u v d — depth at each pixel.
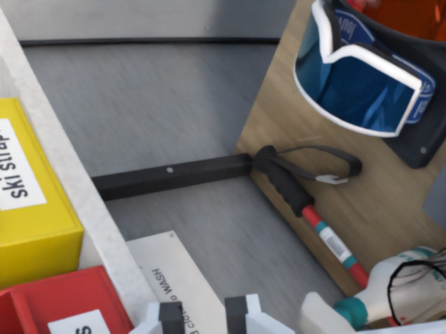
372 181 0.679
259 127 0.841
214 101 1.048
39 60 0.967
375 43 0.605
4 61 0.438
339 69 0.555
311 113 0.748
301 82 0.613
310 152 0.760
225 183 0.873
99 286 0.307
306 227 0.788
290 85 0.773
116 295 0.306
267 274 0.752
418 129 0.607
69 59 1.000
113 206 0.756
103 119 0.896
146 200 0.786
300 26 0.740
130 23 1.051
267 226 0.827
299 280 0.763
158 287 0.669
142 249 0.707
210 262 0.736
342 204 0.725
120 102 0.948
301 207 0.746
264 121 0.829
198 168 0.802
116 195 0.732
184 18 1.115
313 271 0.785
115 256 0.322
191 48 1.185
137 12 1.042
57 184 0.357
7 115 0.397
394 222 0.659
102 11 0.997
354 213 0.710
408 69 0.535
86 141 0.841
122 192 0.735
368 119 0.566
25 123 0.396
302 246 0.818
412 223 0.638
